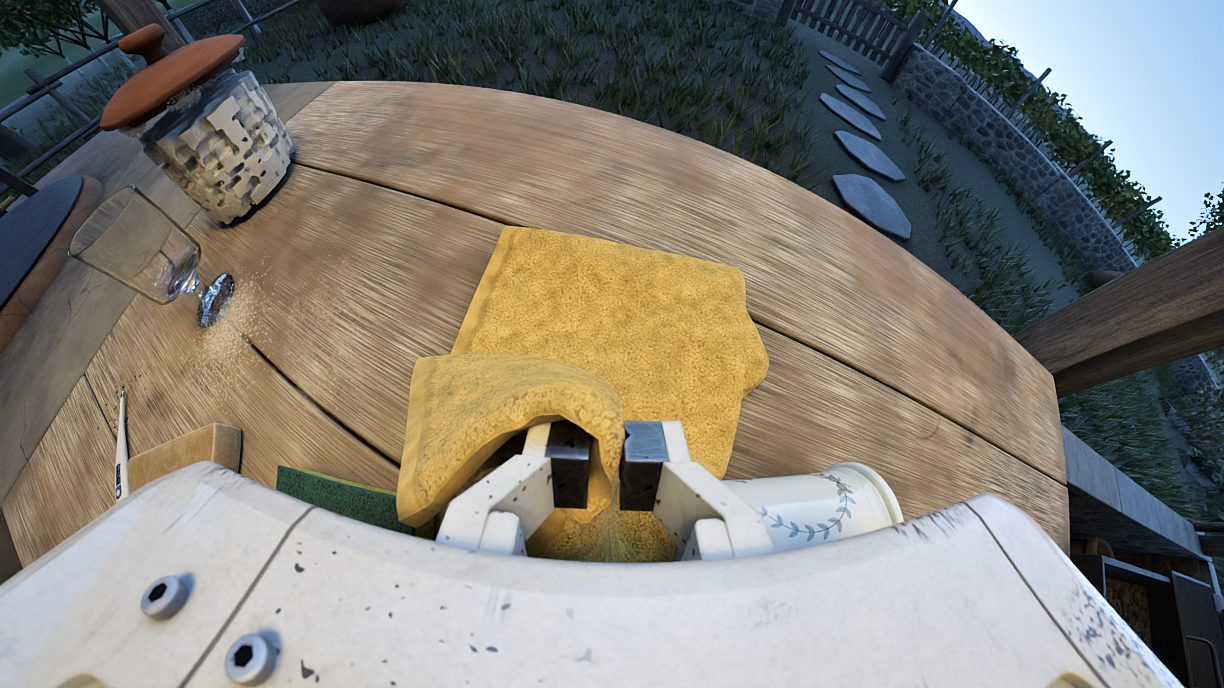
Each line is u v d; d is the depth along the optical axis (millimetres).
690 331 204
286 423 173
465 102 320
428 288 226
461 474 77
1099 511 515
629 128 318
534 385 87
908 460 215
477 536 53
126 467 113
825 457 210
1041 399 266
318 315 207
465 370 129
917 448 219
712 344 199
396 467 180
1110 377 242
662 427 88
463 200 260
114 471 111
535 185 272
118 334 154
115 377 139
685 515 72
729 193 295
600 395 86
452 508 57
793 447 211
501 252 234
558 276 225
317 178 261
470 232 248
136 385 144
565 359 201
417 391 127
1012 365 278
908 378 244
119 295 169
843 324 255
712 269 229
